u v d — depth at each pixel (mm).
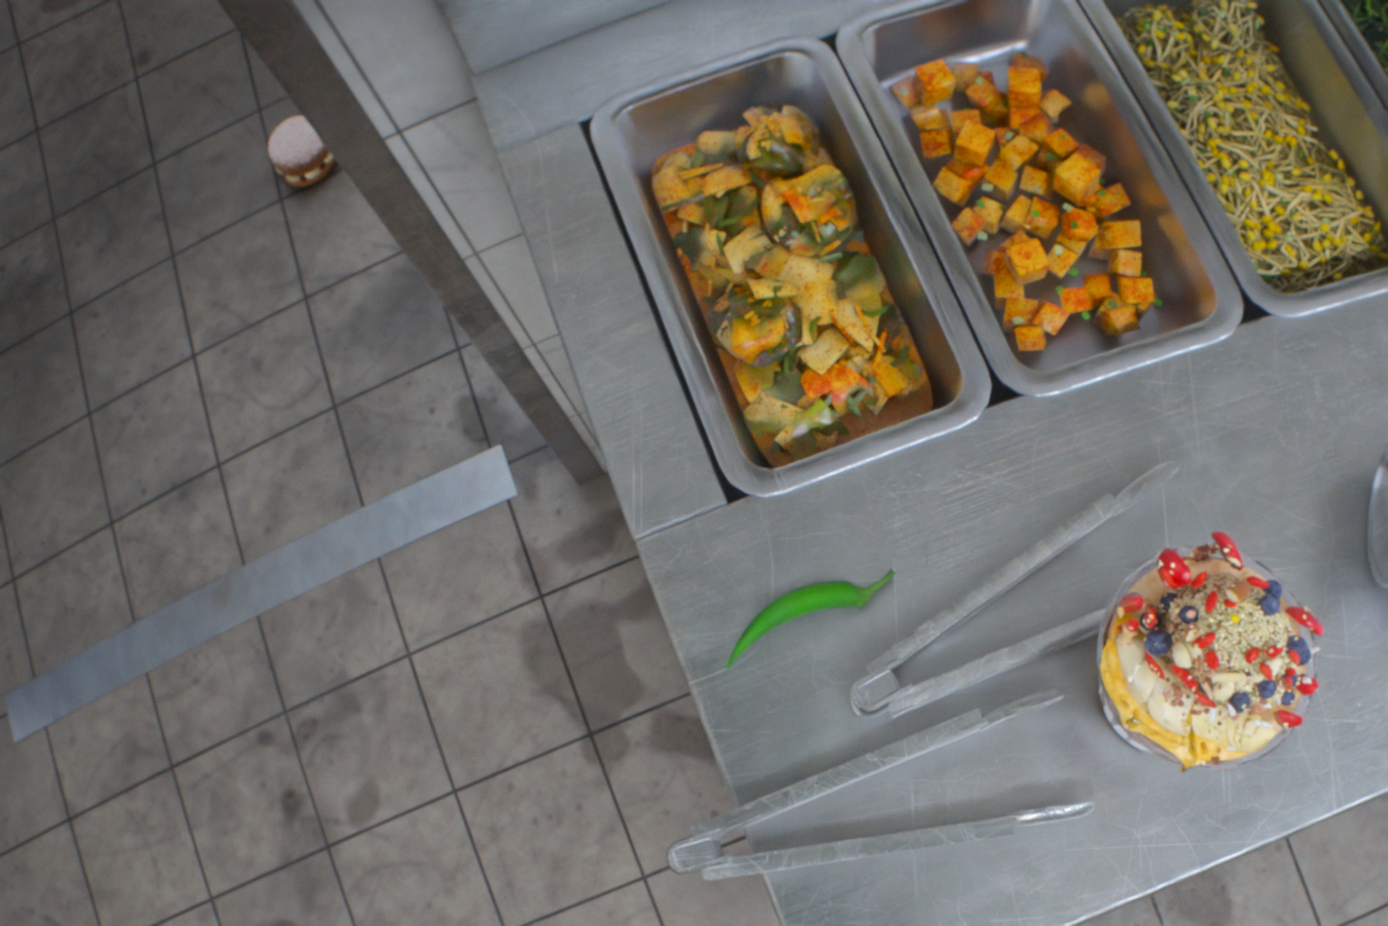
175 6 1634
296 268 1605
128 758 1567
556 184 734
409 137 799
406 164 828
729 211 779
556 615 1577
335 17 650
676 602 719
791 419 760
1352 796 713
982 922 709
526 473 1587
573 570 1580
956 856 711
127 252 1609
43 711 1568
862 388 761
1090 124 777
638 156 777
